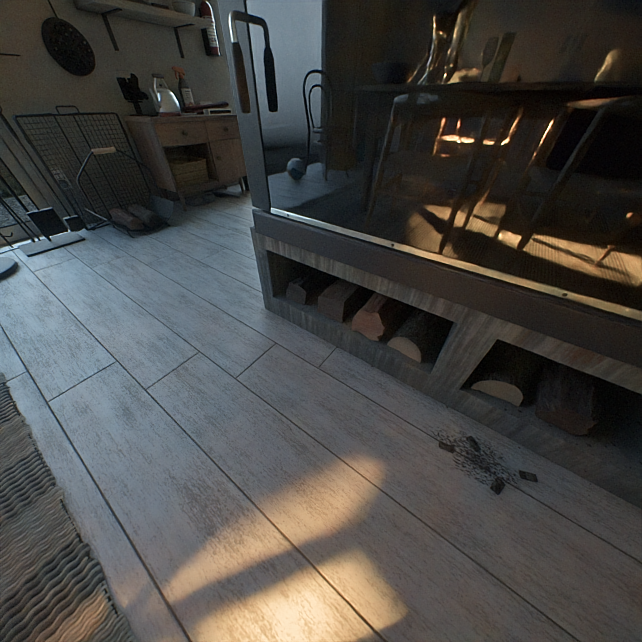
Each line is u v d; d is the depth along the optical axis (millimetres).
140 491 587
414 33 358
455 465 634
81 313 1065
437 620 445
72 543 512
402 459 644
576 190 349
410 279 570
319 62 447
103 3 1311
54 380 814
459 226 460
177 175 1846
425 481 607
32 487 587
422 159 437
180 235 1669
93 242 1579
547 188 365
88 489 589
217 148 1958
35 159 1487
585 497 585
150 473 615
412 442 676
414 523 547
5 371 839
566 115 318
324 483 602
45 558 498
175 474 614
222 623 441
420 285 563
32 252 1447
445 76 363
